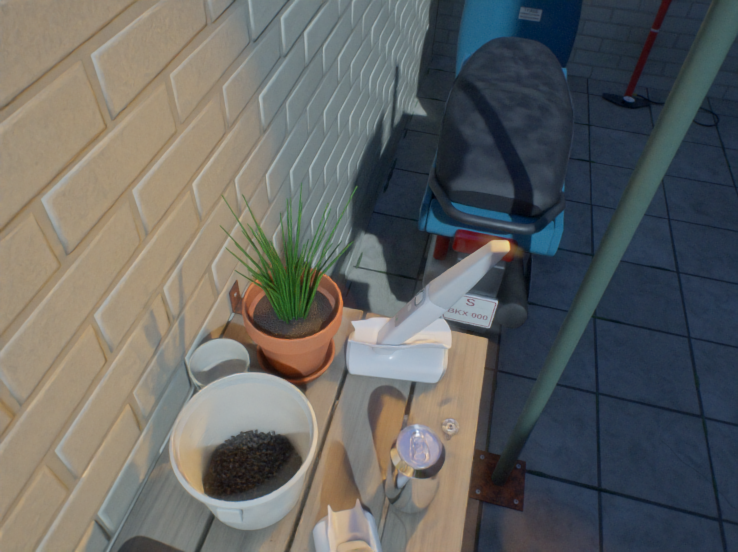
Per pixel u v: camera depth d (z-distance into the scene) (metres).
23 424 0.510
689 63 0.697
